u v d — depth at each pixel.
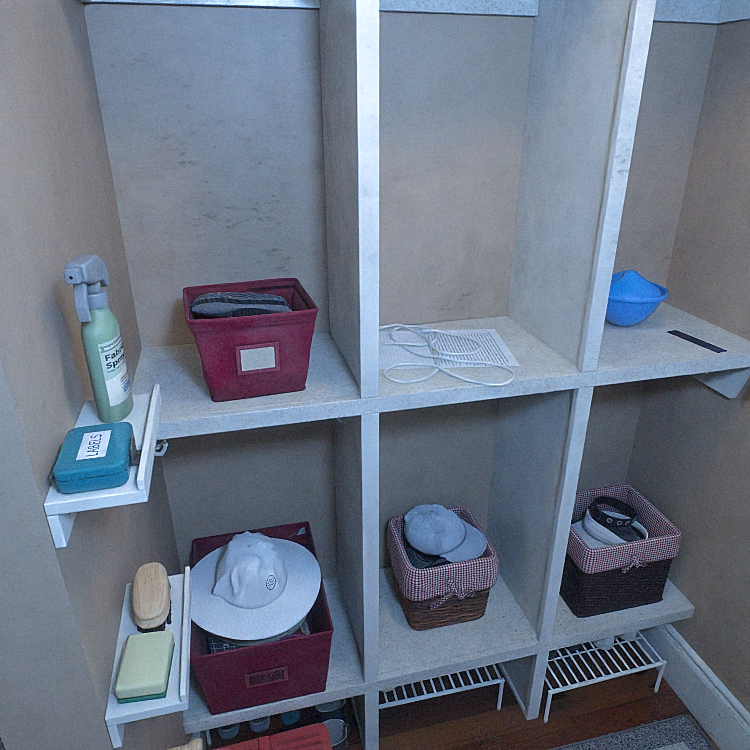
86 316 0.714
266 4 1.209
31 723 0.746
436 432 1.762
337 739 1.657
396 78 1.345
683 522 1.785
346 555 1.678
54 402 0.713
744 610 1.591
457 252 1.551
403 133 1.397
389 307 1.565
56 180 0.827
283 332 1.153
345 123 1.120
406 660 1.607
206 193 1.343
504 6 1.322
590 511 1.852
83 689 0.745
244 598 1.438
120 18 1.174
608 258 1.215
